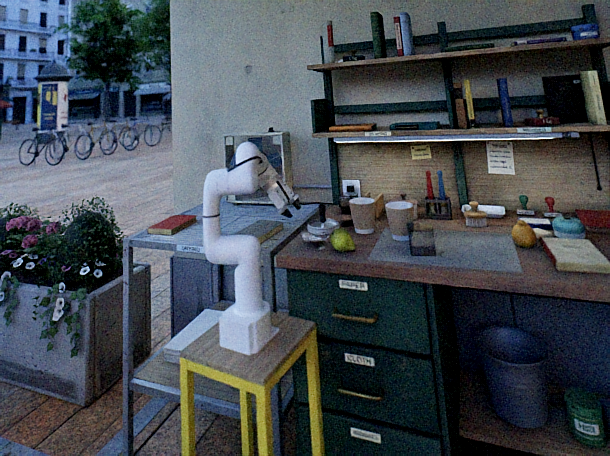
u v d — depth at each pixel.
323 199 2.091
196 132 2.433
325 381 1.310
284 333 1.238
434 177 1.858
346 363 1.292
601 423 1.328
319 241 1.508
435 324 1.227
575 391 1.410
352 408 1.269
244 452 1.333
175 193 2.436
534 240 1.325
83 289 2.045
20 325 2.158
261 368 1.084
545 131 1.517
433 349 1.220
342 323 1.312
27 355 2.113
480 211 1.580
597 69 1.658
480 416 1.467
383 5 2.098
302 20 2.261
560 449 1.316
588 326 1.605
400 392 1.224
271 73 2.293
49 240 2.376
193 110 2.461
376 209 1.724
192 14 2.553
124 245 1.681
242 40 2.392
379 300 1.278
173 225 1.744
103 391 2.025
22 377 2.106
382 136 1.749
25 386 2.092
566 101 1.621
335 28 2.182
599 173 1.629
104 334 2.070
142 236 1.701
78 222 2.267
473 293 1.767
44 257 2.409
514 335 1.612
